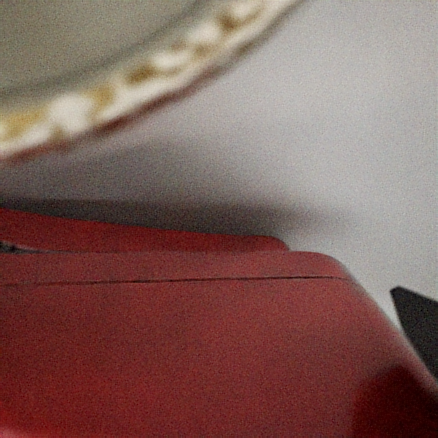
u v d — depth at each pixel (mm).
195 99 116
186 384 79
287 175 130
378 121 130
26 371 76
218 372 82
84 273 96
